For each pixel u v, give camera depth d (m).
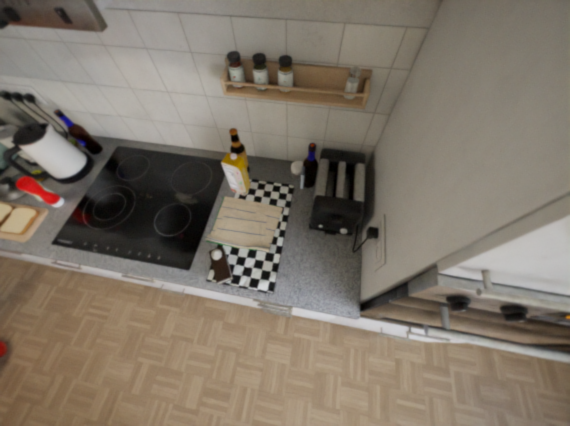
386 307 0.621
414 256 0.467
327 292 0.815
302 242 0.904
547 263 0.285
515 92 0.279
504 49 0.308
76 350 1.543
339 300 0.801
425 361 1.464
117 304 1.672
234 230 0.924
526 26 0.278
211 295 1.401
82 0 0.359
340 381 1.428
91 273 1.622
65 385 1.455
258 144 1.037
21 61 0.884
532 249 0.263
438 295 0.430
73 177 1.057
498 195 0.281
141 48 0.752
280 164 1.086
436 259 0.390
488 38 0.344
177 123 1.017
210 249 0.900
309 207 0.975
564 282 0.323
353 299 0.802
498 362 1.452
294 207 0.977
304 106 0.826
